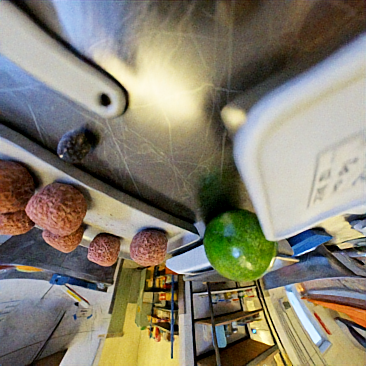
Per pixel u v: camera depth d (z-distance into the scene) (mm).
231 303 1707
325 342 2070
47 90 62
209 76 65
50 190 92
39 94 63
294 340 1688
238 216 106
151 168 108
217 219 120
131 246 151
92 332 835
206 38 52
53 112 72
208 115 80
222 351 1124
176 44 54
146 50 55
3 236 926
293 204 54
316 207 58
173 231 181
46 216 83
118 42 51
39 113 71
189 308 1407
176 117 81
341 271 248
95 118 79
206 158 102
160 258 149
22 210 117
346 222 227
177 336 1601
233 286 1986
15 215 110
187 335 1139
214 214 159
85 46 50
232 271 86
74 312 862
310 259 310
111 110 67
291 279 323
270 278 381
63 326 786
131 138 90
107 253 164
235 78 65
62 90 52
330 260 272
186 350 1031
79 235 153
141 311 2681
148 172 111
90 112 76
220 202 142
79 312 878
